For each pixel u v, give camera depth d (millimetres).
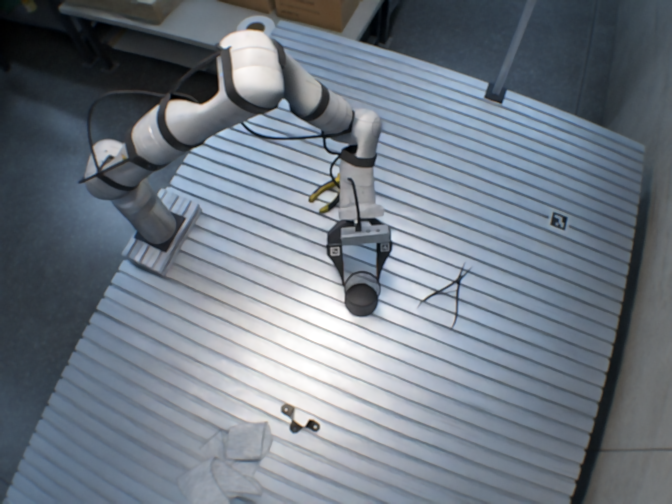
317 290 1144
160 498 962
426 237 1193
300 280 1154
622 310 1329
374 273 1159
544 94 2354
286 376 1068
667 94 1498
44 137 2295
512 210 1220
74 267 2015
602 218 1210
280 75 639
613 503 929
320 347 1105
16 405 1776
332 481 991
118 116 2329
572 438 1002
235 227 1222
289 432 1021
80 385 1056
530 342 1090
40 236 2075
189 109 685
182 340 1100
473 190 1257
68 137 2289
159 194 1203
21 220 2110
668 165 1334
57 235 2076
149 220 1038
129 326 1113
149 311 1127
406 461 995
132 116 2325
